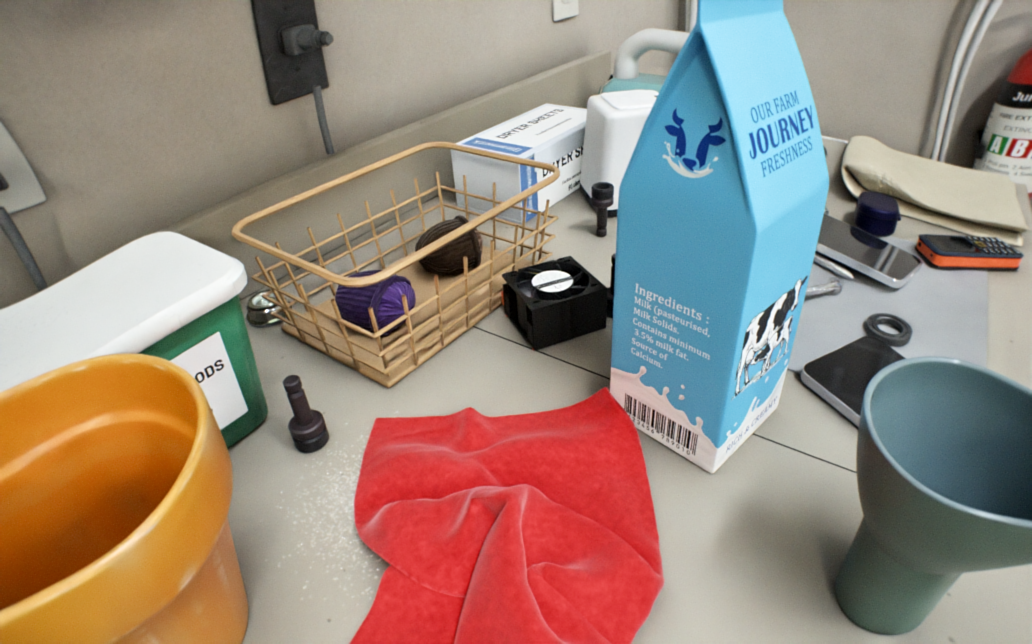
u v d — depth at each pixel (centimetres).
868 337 43.7
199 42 48.4
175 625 21.8
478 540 30.5
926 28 97.4
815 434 37.9
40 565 25.9
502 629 26.0
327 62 60.4
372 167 54.7
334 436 40.2
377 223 66.7
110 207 46.5
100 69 42.0
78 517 27.6
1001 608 26.9
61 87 40.2
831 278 50.4
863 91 110.5
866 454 22.3
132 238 49.1
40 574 25.9
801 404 40.3
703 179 27.8
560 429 38.9
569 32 94.1
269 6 52.3
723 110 26.1
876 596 25.0
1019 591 27.6
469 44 76.6
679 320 32.4
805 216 30.2
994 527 18.1
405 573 30.1
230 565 26.0
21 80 38.5
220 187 54.9
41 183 41.0
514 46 84.1
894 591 24.2
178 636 22.3
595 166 65.6
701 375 32.9
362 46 63.3
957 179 70.0
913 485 19.6
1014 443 23.3
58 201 42.4
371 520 33.9
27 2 38.1
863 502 23.6
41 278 40.2
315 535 33.7
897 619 25.0
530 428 39.4
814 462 36.0
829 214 64.0
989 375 23.9
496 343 47.9
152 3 43.6
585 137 68.4
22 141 39.3
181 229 48.6
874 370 40.8
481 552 29.1
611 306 49.3
